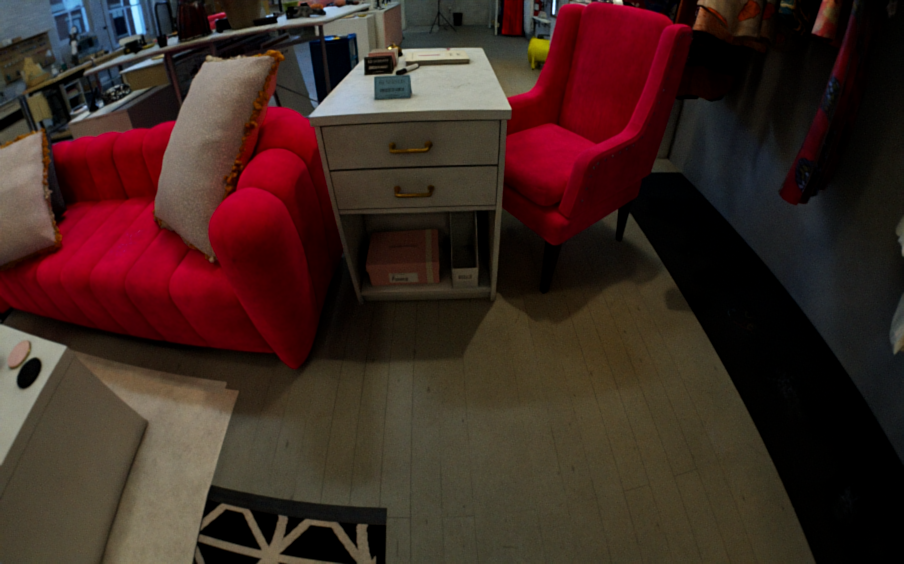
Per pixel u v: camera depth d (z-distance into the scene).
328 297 1.318
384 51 1.322
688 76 1.507
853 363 0.911
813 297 1.176
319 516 0.676
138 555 0.429
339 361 1.090
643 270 1.483
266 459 0.781
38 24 2.978
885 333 0.786
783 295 1.309
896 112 0.751
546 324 1.254
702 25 1.173
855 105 0.840
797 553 0.489
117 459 0.582
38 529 0.246
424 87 1.069
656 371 1.073
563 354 1.147
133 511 0.523
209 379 0.954
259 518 0.636
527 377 1.076
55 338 0.886
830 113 0.696
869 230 0.905
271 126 1.035
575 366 1.107
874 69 0.817
